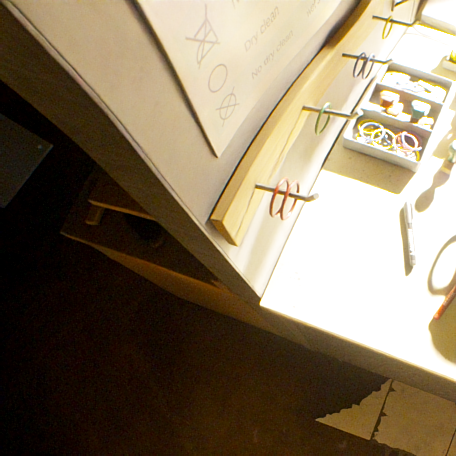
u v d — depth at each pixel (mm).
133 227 710
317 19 334
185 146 271
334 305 722
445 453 1622
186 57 194
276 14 259
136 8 155
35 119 1575
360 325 723
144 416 1538
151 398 1546
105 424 1517
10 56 144
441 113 727
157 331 1566
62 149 1576
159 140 230
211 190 359
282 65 336
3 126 1548
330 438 1596
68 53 136
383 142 748
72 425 1499
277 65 326
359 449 1605
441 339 732
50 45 130
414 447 1614
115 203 408
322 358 1617
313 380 1610
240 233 442
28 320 1506
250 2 222
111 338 1546
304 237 726
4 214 1527
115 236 737
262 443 1571
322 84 448
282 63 333
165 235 736
